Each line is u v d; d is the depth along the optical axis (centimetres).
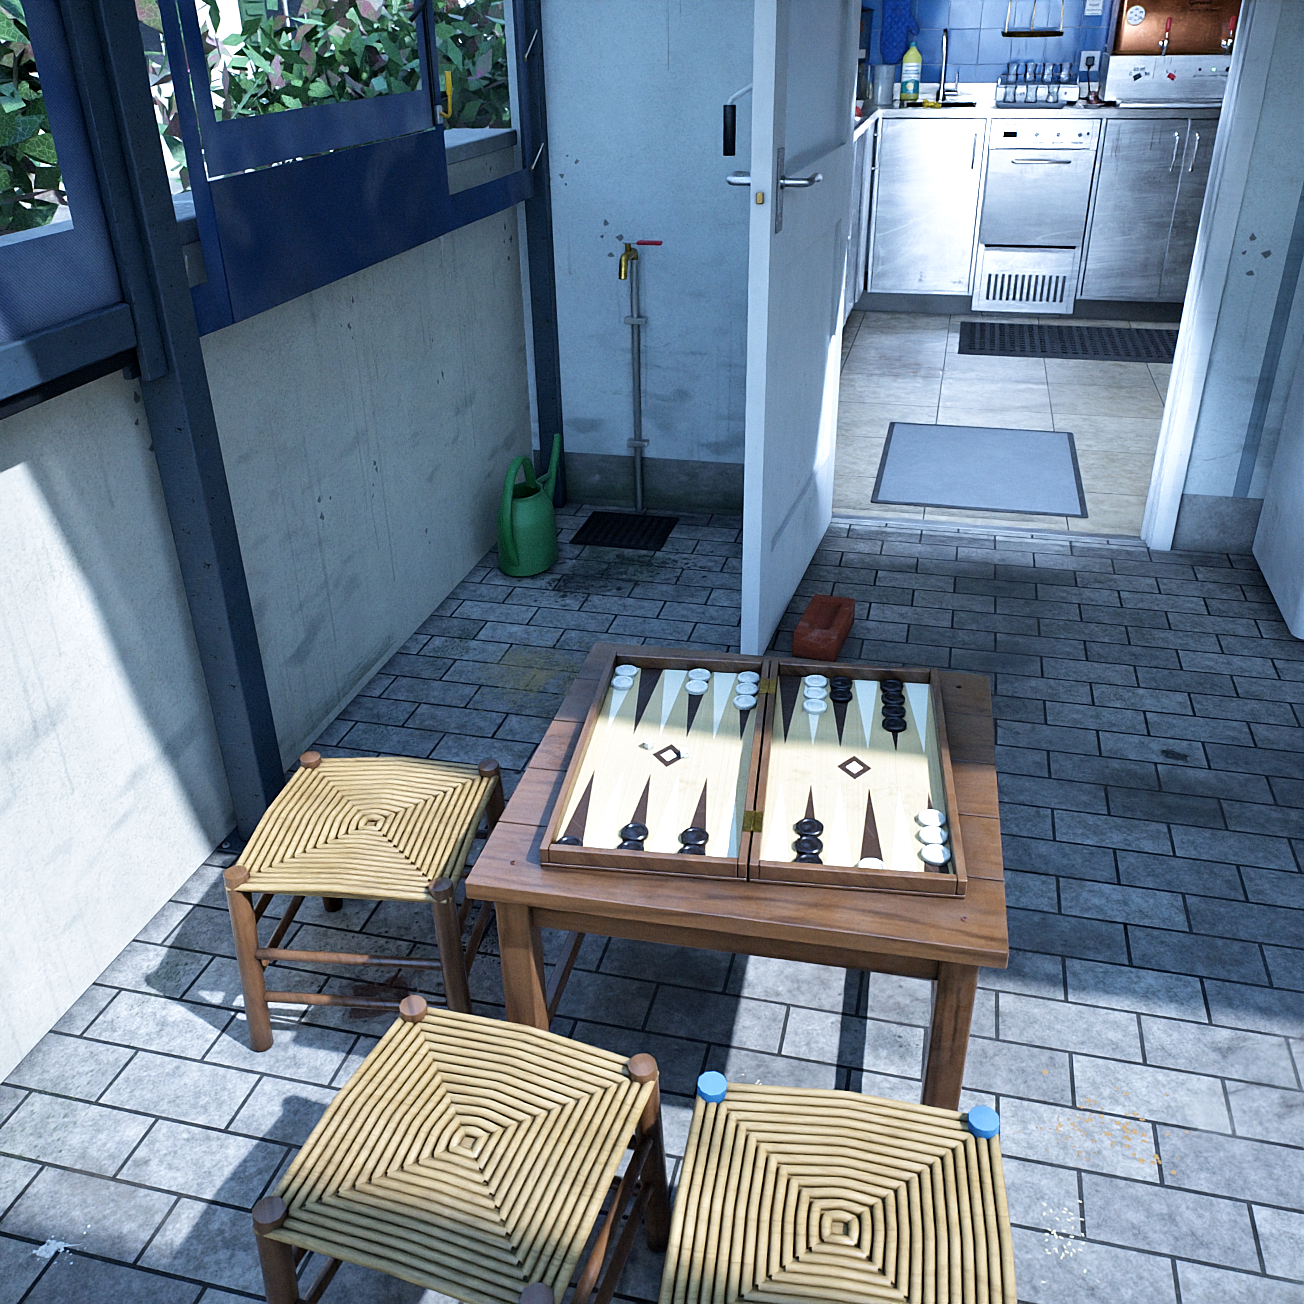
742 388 332.0
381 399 258.4
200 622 193.5
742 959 187.0
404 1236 112.3
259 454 214.6
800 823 142.7
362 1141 122.2
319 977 185.1
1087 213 535.8
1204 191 515.4
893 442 404.0
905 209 548.1
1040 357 498.3
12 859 165.2
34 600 164.3
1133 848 209.8
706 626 287.7
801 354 275.9
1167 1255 141.8
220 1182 152.9
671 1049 171.1
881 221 553.0
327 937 193.1
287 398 221.8
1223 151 278.8
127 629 184.1
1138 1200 148.4
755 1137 122.4
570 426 349.9
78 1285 140.8
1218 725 244.7
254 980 166.1
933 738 160.0
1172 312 546.9
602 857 136.5
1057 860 207.2
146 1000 181.4
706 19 291.5
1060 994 179.3
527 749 241.2
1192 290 296.8
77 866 178.4
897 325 552.7
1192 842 211.0
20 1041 170.4
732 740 160.4
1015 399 447.1
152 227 164.4
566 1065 131.0
